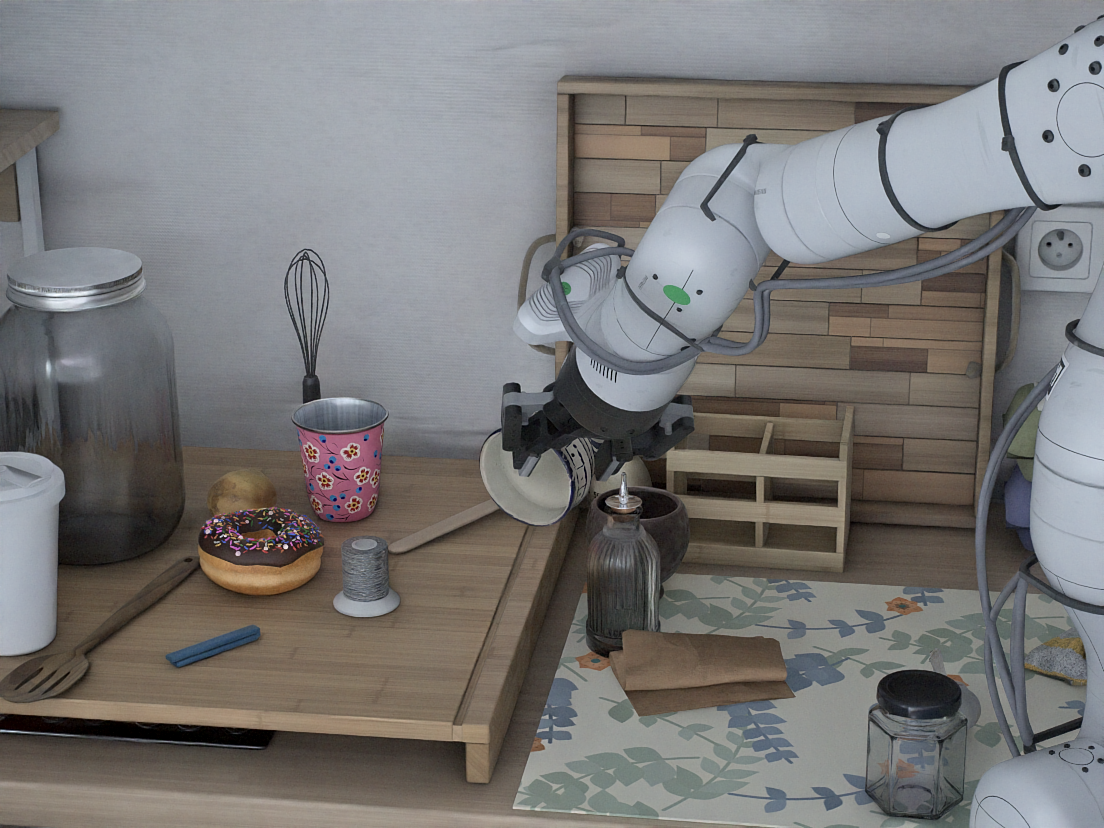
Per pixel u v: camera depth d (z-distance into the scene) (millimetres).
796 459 2084
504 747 1827
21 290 1948
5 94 2268
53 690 1798
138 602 1937
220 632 1899
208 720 1785
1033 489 1283
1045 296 2186
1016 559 2140
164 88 2242
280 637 1890
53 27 2237
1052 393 1265
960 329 2179
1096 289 1268
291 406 2340
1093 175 1170
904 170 1265
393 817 1746
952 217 1263
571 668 1945
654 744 1826
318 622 1914
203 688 1810
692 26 2145
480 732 1755
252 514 2005
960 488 2220
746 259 1399
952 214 1259
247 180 2262
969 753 1809
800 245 1347
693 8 2139
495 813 1736
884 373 2201
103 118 2262
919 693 1703
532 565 2012
